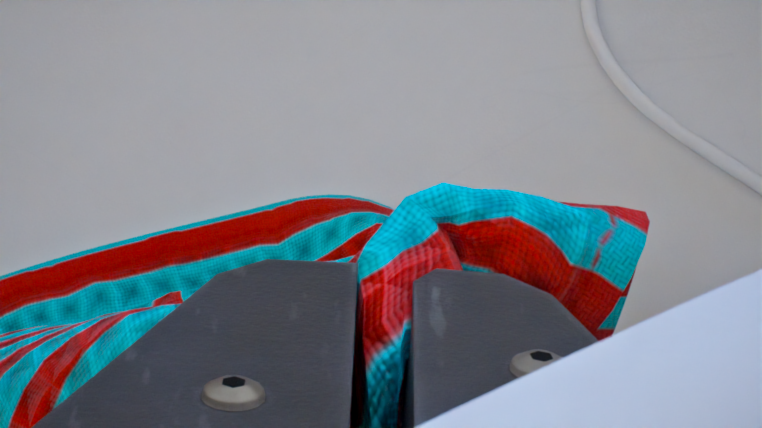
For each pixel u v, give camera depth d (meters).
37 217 0.481
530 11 0.514
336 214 0.484
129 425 0.188
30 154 0.485
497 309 0.217
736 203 0.507
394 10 0.509
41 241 0.479
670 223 0.503
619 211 0.242
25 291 0.470
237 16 0.503
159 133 0.491
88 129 0.489
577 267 0.236
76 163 0.486
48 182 0.484
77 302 0.470
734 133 0.512
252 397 0.192
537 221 0.234
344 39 0.505
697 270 0.500
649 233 0.501
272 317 0.211
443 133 0.501
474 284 0.223
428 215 0.232
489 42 0.510
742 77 0.517
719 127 0.512
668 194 0.505
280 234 0.484
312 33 0.504
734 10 0.523
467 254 0.235
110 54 0.495
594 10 0.513
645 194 0.504
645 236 0.241
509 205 0.234
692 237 0.502
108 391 0.194
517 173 0.501
